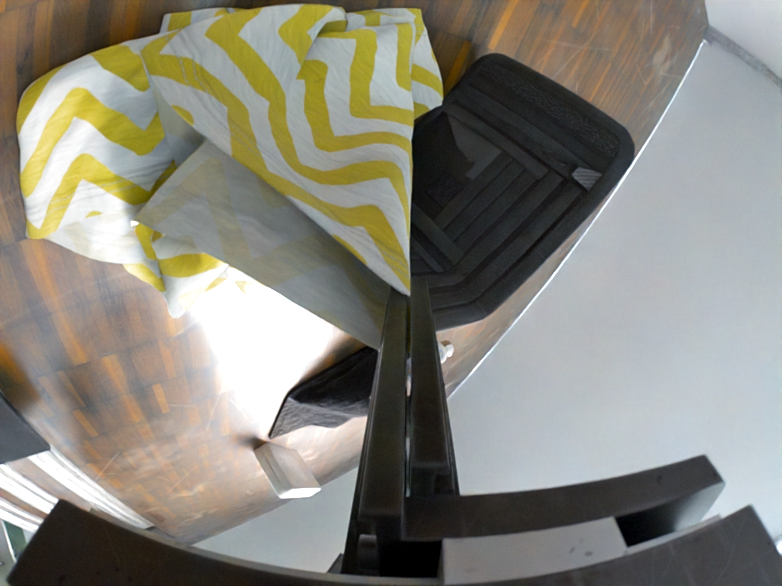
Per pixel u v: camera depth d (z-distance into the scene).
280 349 0.345
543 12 0.201
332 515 1.090
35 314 0.144
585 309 0.771
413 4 0.156
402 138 0.154
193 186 0.120
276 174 0.097
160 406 0.287
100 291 0.171
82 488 0.256
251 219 0.112
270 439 0.502
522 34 0.211
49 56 0.072
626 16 0.243
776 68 0.256
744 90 0.356
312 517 1.062
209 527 0.770
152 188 0.139
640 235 0.630
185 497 0.501
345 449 0.877
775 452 0.412
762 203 0.402
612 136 0.163
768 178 0.377
